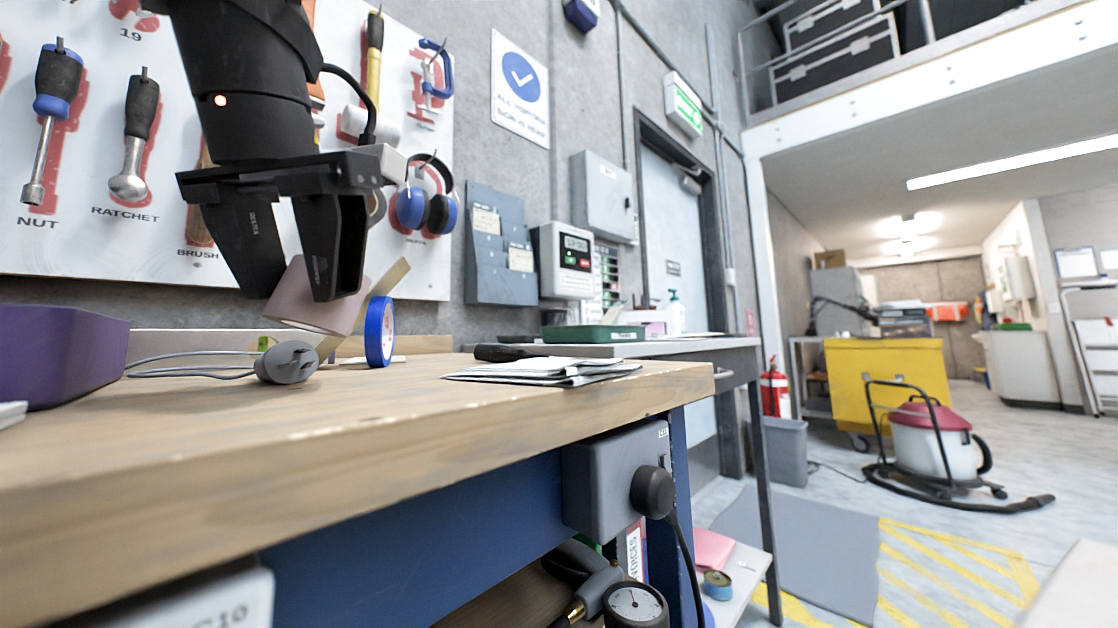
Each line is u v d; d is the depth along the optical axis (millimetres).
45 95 434
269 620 128
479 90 1028
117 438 133
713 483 2063
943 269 6392
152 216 516
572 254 1058
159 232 519
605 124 1497
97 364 256
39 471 100
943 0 4473
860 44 2761
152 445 124
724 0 3147
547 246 1025
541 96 1215
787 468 2026
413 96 835
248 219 241
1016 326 3982
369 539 188
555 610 367
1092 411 3534
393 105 797
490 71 1067
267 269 253
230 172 224
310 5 660
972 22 4792
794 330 3675
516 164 1100
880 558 1365
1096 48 1818
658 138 1894
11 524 91
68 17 481
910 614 1094
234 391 253
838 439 2874
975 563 1327
